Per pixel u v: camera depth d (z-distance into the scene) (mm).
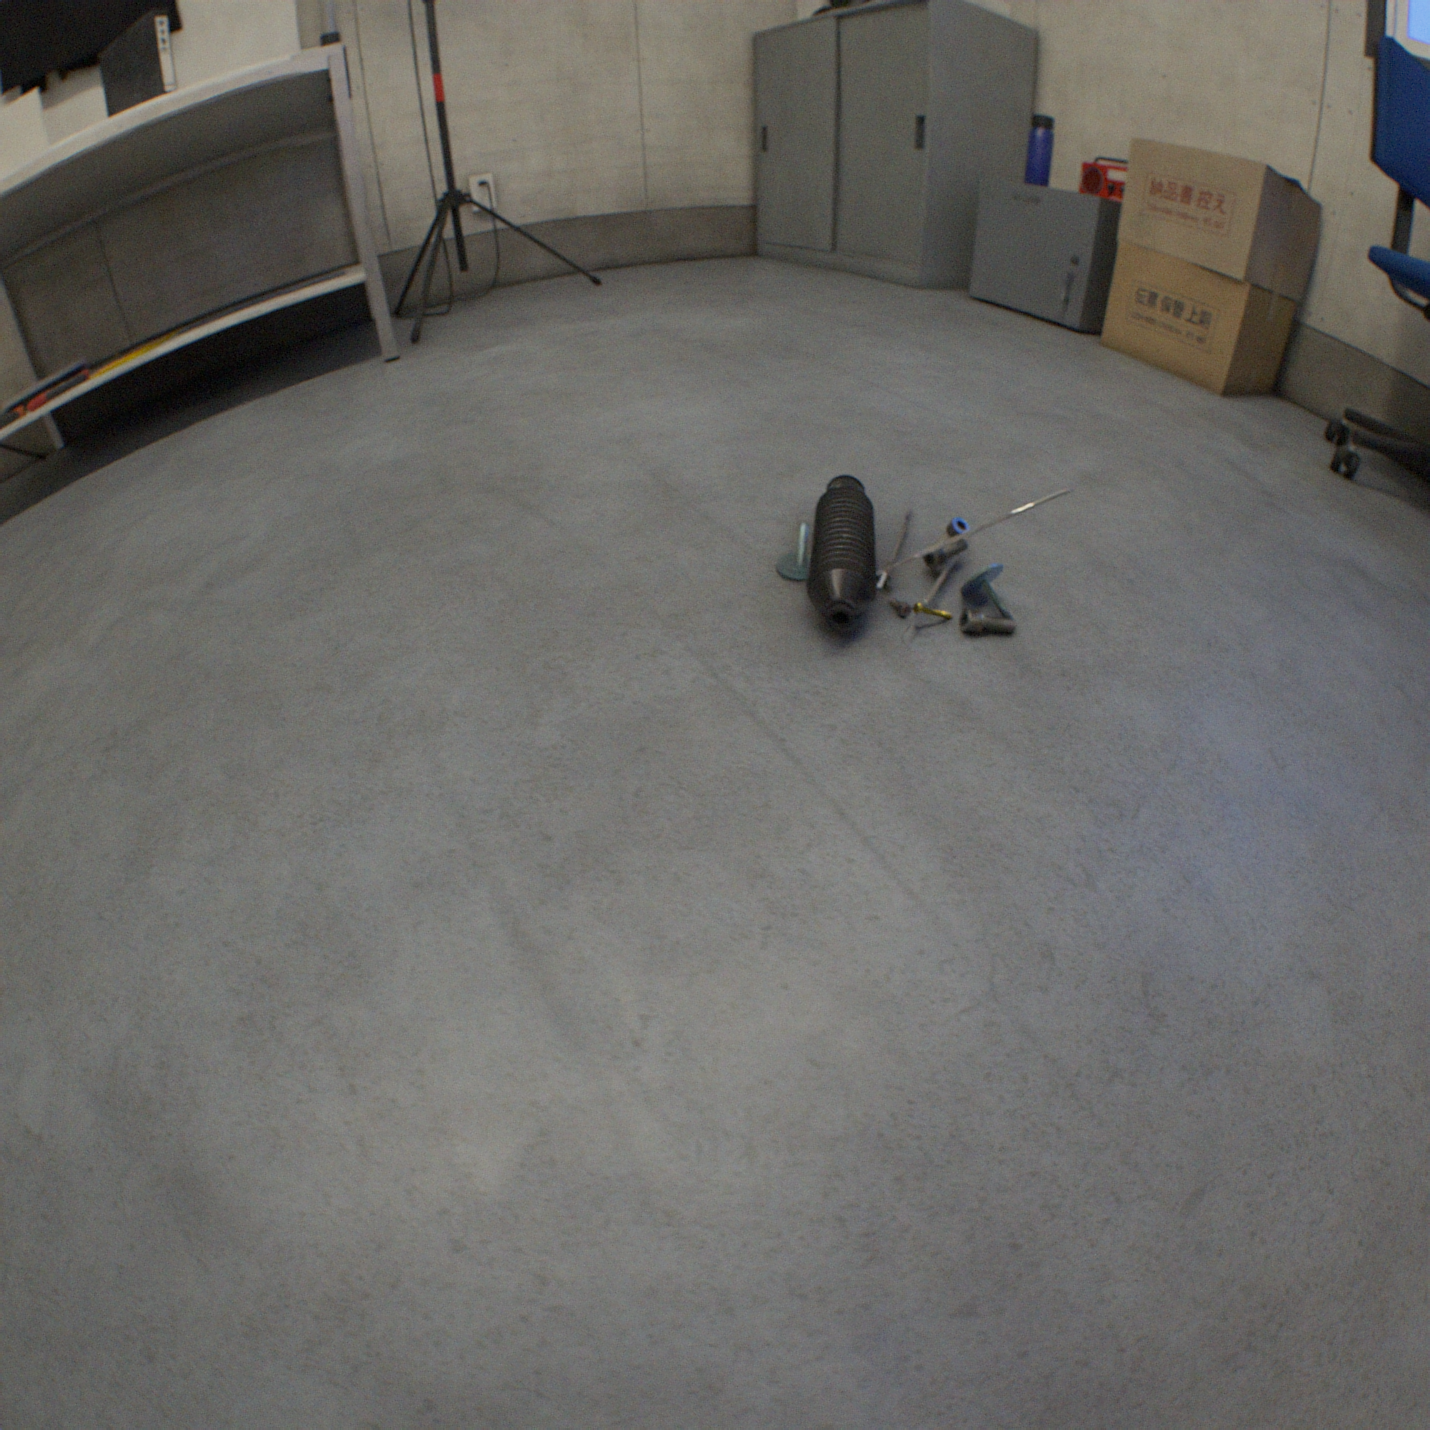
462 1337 155
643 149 1709
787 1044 242
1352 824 286
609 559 499
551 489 599
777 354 945
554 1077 233
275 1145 201
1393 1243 120
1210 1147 184
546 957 272
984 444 671
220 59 858
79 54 561
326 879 298
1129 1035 227
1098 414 792
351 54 1081
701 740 361
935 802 325
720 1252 184
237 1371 125
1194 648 409
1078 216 1090
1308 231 782
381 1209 188
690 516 545
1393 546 571
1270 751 334
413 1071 232
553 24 1267
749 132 1790
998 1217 183
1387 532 602
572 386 853
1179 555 506
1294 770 321
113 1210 160
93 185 754
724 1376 149
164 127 655
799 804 328
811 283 1567
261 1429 109
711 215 1978
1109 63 975
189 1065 220
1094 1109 207
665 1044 243
